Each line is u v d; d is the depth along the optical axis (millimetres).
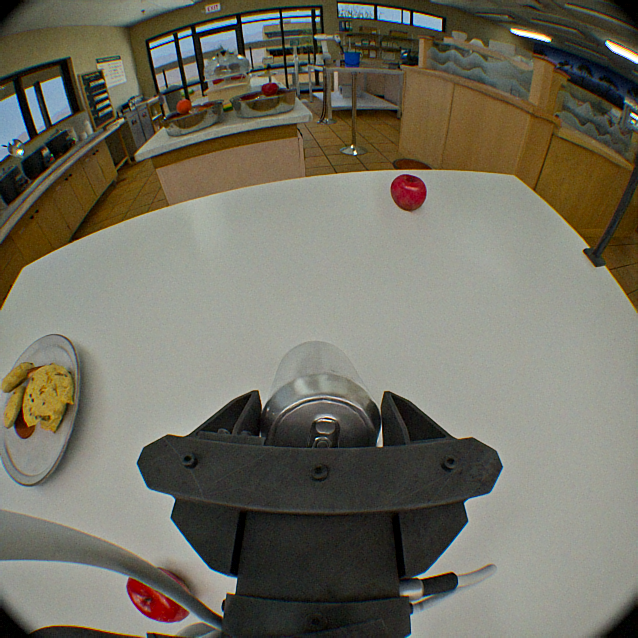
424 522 78
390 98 4043
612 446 223
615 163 1156
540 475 235
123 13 1723
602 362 311
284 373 165
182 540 221
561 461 238
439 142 1998
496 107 1207
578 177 1318
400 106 3627
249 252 497
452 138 1803
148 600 129
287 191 629
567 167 1253
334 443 129
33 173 1397
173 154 920
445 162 2021
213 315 413
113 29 2104
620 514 147
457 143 1768
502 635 102
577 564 132
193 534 73
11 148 1107
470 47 1609
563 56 2806
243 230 540
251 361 363
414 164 2302
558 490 215
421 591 61
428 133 2107
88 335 400
